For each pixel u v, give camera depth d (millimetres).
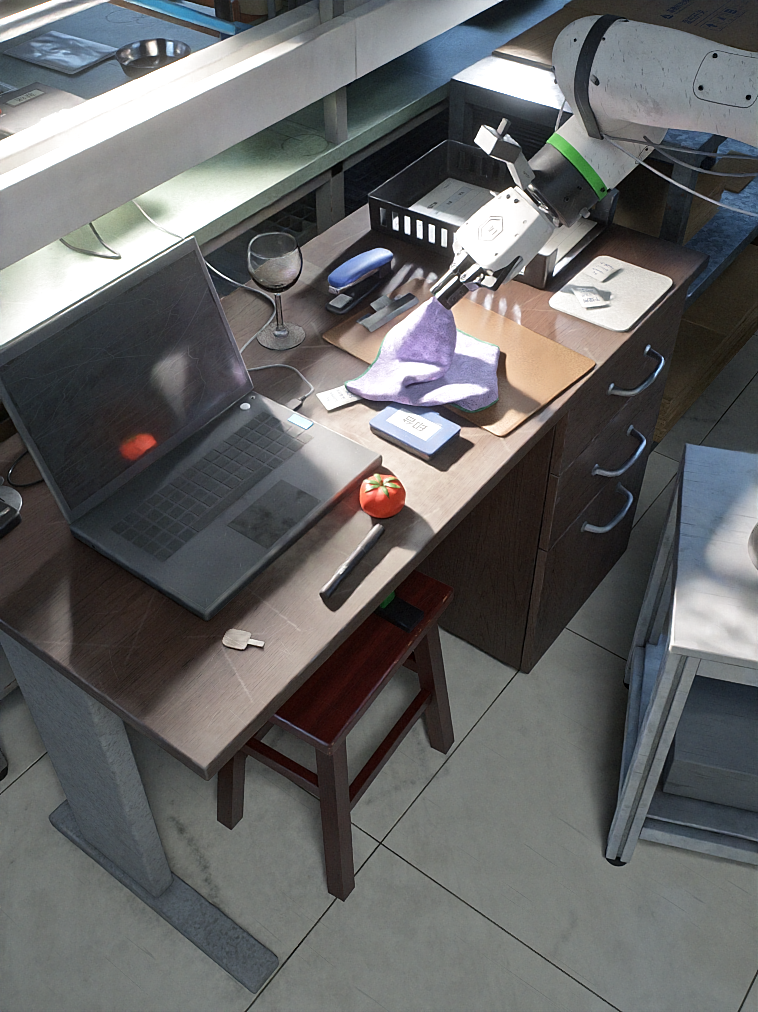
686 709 1660
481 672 2022
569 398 1439
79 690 1267
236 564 1194
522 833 1778
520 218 1329
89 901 1699
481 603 1935
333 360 1506
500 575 1850
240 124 1575
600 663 2035
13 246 1332
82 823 1675
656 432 2312
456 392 1403
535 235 1326
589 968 1615
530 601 1851
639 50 1134
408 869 1734
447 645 2070
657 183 2250
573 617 2118
